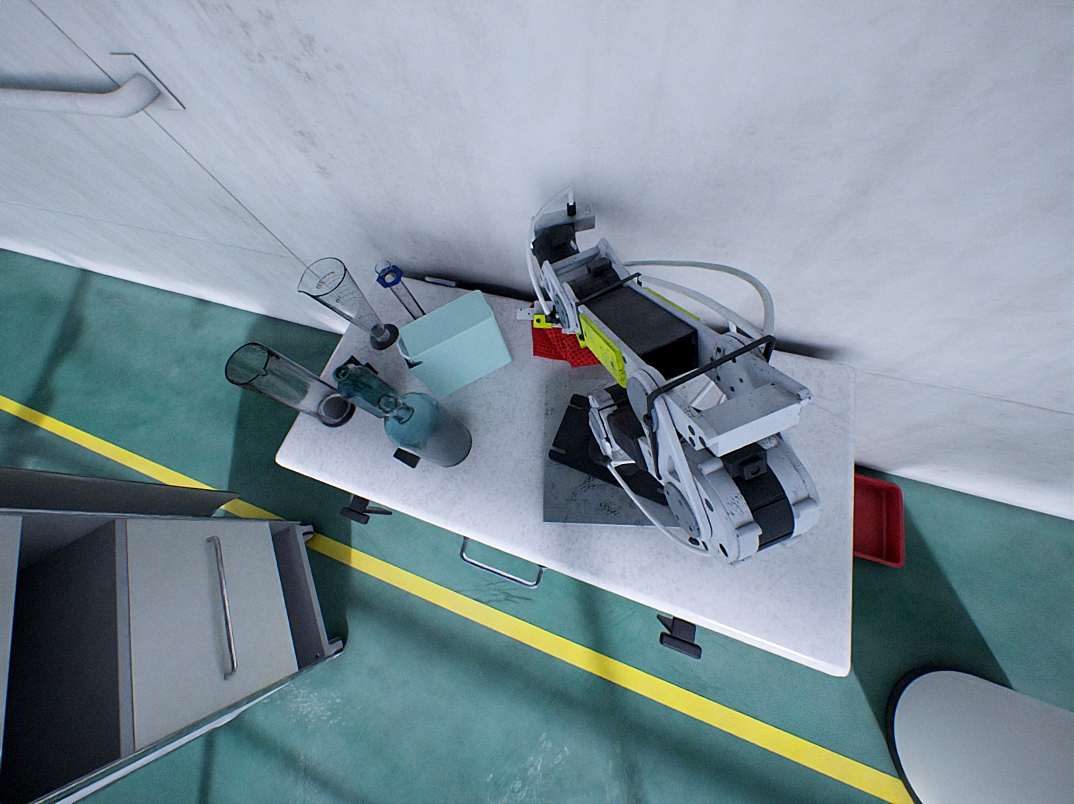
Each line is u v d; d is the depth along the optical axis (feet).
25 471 2.096
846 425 1.932
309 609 3.452
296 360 5.091
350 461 2.252
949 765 2.377
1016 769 2.064
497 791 3.045
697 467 0.771
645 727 3.072
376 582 3.818
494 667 3.386
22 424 5.352
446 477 2.128
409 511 2.095
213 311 5.692
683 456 0.755
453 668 3.428
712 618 1.693
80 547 2.282
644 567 1.811
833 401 1.989
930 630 3.052
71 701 1.939
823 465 1.874
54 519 2.071
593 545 1.881
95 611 2.111
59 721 1.909
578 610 3.468
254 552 3.163
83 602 2.141
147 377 5.359
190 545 2.682
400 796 3.120
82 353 5.746
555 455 2.004
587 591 3.518
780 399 0.645
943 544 3.266
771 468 0.730
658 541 1.847
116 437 5.017
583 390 2.163
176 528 2.653
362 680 3.493
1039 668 2.868
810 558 1.728
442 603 3.651
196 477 4.599
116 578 2.172
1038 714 2.220
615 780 2.970
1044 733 2.094
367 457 2.246
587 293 1.223
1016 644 2.942
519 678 3.327
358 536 4.029
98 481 2.435
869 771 2.782
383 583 3.804
